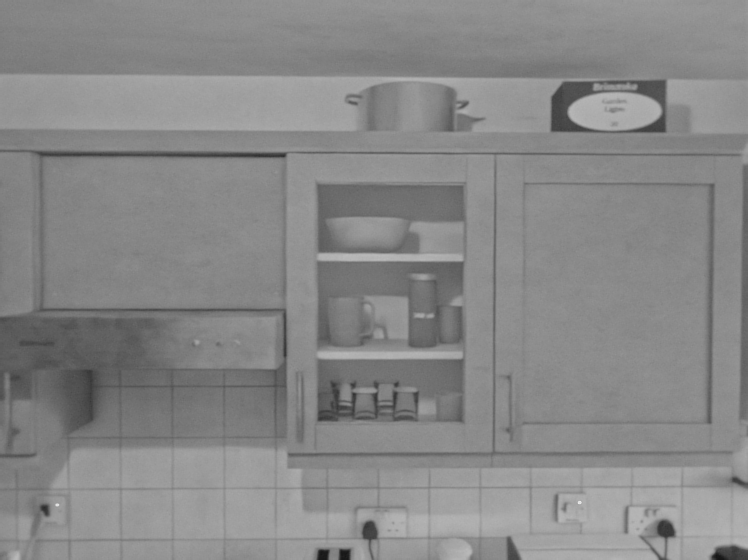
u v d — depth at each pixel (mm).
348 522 1754
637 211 1445
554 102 1621
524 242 1442
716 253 1443
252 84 1732
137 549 1745
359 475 1752
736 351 1448
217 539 1749
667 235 1448
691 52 1534
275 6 1270
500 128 1748
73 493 1739
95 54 1558
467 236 1431
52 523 1730
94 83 1724
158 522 1745
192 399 1740
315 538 1754
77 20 1344
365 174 1424
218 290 1468
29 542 1593
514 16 1318
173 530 1746
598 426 1446
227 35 1429
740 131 1760
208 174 1462
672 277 1450
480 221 1431
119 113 1727
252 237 1467
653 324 1451
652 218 1446
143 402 1737
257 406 1743
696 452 1473
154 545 1746
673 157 1437
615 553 1587
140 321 1275
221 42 1473
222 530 1748
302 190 1422
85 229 1459
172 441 1741
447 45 1490
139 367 1276
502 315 1436
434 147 1422
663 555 1773
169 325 1276
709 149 1434
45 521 1729
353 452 1437
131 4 1262
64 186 1457
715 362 1448
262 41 1466
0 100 1721
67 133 1390
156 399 1738
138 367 1276
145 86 1727
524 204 1440
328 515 1753
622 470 1766
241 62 1616
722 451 1474
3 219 1411
